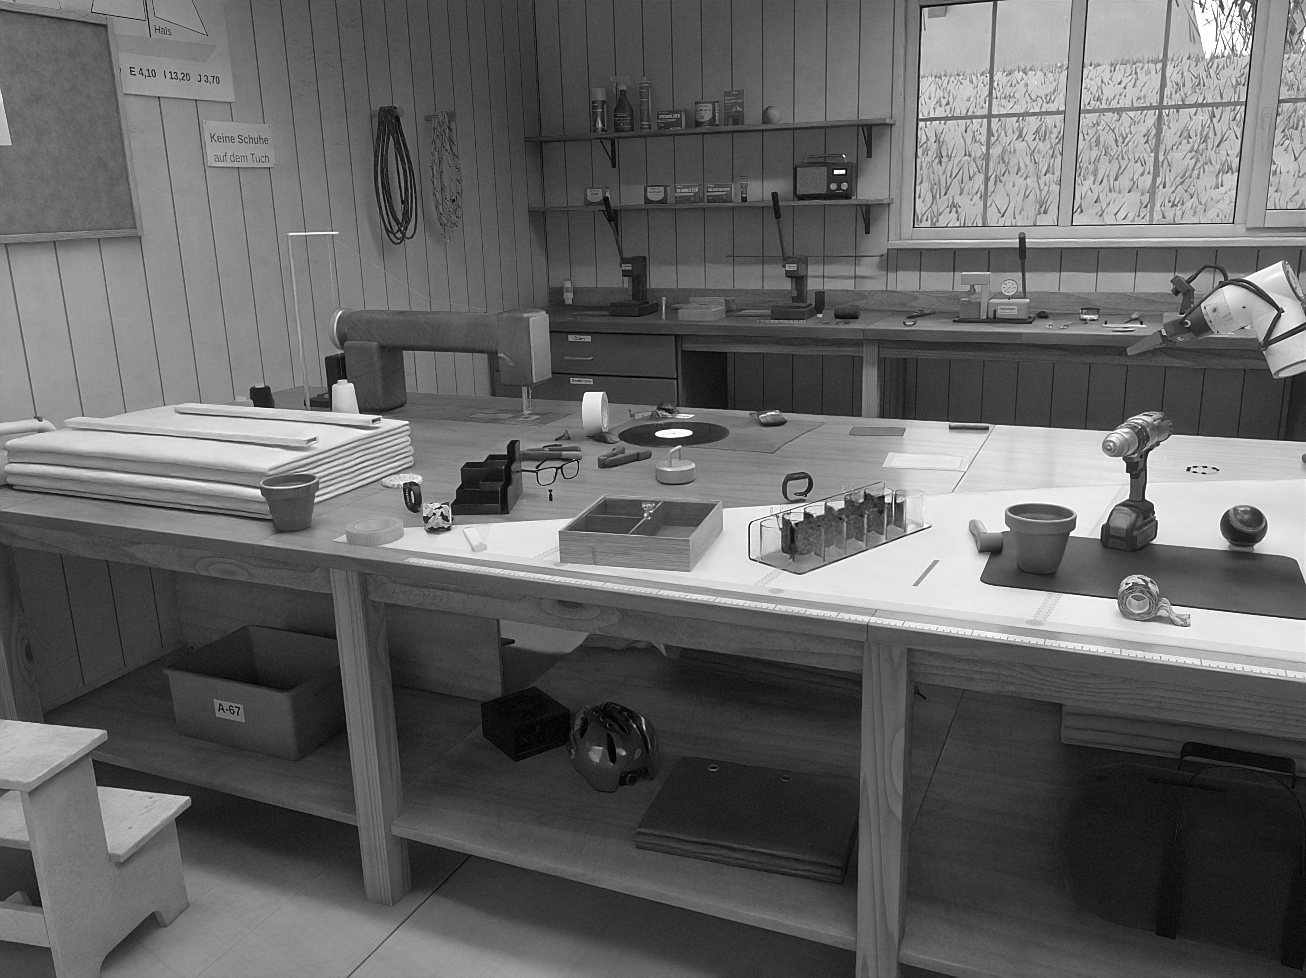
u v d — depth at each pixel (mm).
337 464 2421
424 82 4430
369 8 4090
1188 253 4307
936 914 1933
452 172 4656
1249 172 4193
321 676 2555
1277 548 1913
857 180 4750
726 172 4975
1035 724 2599
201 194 3437
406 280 4425
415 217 4268
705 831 2121
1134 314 4242
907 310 4779
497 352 3161
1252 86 4121
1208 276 4298
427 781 2422
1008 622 1625
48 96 2919
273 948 2175
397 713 2747
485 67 4820
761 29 4755
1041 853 2100
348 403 3113
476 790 2380
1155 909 1790
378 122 4102
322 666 2793
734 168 4955
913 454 2651
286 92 3736
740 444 2807
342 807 2328
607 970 2088
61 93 2953
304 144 3835
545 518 2216
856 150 4720
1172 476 2395
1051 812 2235
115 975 2111
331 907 2296
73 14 2958
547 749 2540
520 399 3520
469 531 2092
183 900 2293
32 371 2959
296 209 3824
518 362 3123
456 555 2001
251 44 3576
